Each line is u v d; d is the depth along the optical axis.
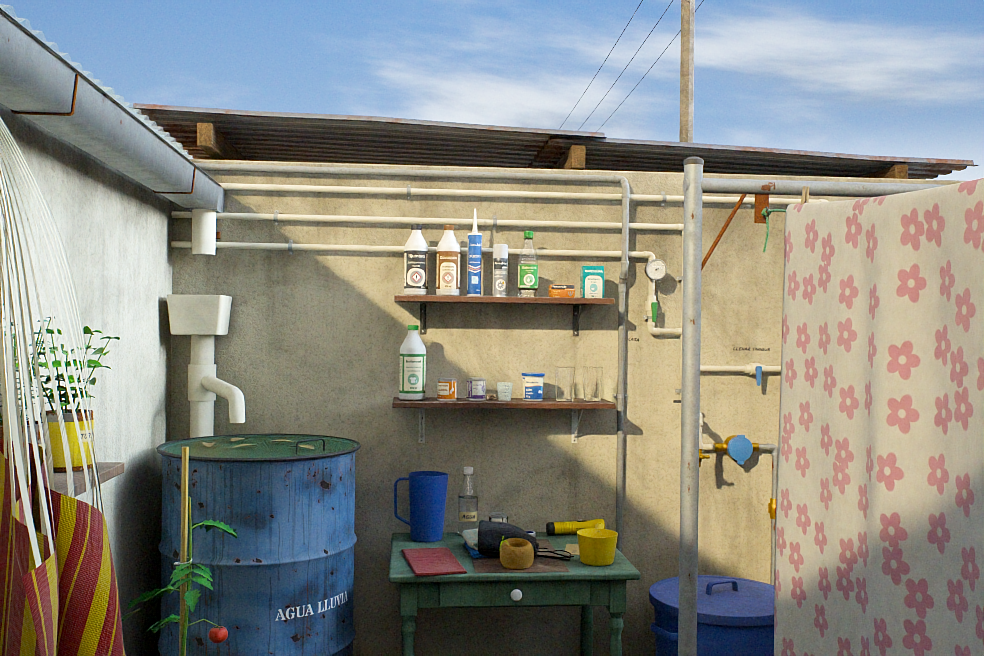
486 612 3.236
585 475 3.264
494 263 3.123
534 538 2.873
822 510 1.753
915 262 1.450
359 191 3.154
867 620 1.575
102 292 2.421
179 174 2.538
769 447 3.280
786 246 1.922
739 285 3.310
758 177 3.315
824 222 1.747
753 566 3.320
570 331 3.257
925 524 1.415
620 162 3.646
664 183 3.284
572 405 3.044
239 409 2.902
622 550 3.277
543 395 3.250
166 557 2.627
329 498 2.653
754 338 3.316
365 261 3.193
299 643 2.584
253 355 3.161
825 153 3.384
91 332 1.831
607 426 3.270
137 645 2.777
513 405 3.027
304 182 3.173
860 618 1.611
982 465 1.246
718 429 3.306
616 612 2.734
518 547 2.715
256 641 2.534
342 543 2.713
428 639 3.218
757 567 3.321
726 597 2.903
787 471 1.901
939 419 1.390
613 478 3.273
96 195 2.366
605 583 2.737
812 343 1.799
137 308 2.737
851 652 1.642
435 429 3.217
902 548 1.454
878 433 1.509
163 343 3.033
